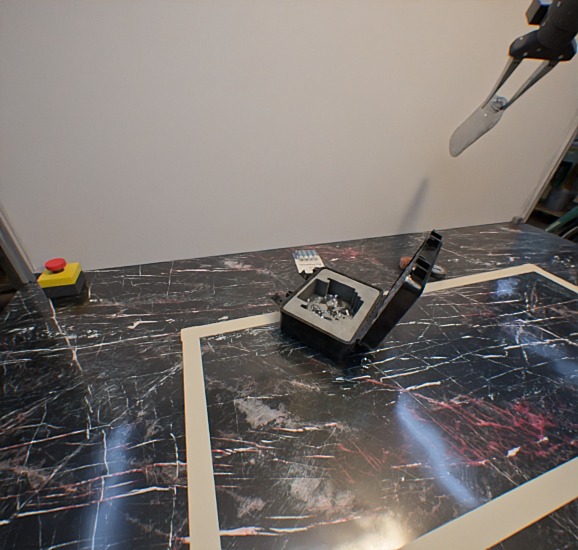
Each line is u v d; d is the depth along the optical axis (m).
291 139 0.750
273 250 0.918
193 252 0.839
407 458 0.408
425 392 0.502
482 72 0.823
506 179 1.108
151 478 0.370
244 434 0.424
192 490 0.361
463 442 0.431
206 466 0.385
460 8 0.708
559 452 0.426
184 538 0.323
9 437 0.403
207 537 0.324
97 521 0.331
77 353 0.532
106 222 0.713
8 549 0.308
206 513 0.343
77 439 0.405
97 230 0.717
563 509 0.366
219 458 0.395
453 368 0.550
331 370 0.531
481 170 1.037
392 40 0.697
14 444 0.396
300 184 0.831
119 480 0.366
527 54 0.529
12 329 0.574
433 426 0.450
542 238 1.124
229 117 0.674
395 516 0.350
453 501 0.367
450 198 1.065
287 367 0.531
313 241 0.964
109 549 0.312
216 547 0.318
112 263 0.777
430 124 0.862
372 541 0.329
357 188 0.904
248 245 0.888
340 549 0.322
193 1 0.544
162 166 0.685
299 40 0.635
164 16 0.542
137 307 0.650
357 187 0.901
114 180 0.668
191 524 0.333
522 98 0.920
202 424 0.433
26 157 0.591
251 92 0.660
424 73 0.769
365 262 0.884
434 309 0.703
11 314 0.609
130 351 0.543
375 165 0.878
